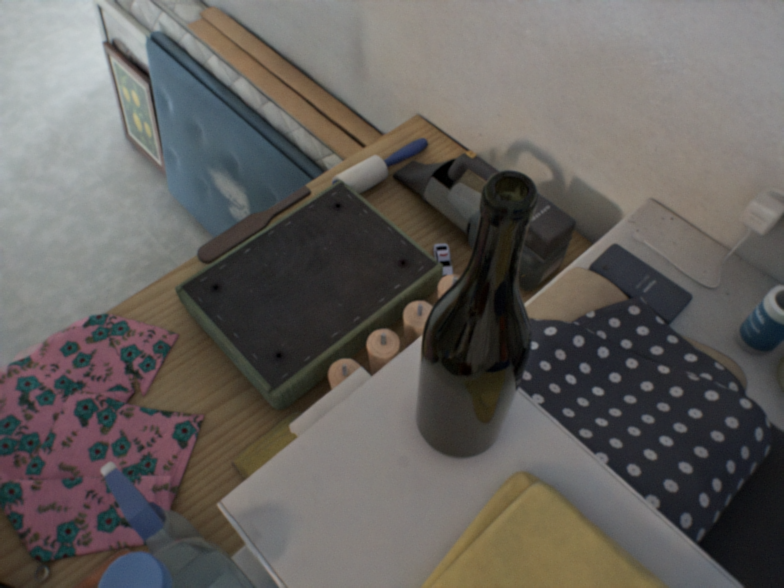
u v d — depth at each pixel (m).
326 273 1.102
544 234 1.063
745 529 0.768
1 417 1.018
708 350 0.872
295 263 1.112
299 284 1.089
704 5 0.844
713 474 0.720
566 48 1.046
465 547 0.533
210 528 0.958
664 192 1.065
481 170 1.123
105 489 0.963
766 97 0.853
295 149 1.722
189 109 1.946
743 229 0.993
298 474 0.574
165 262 2.275
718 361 0.856
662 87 0.957
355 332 1.042
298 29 1.632
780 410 0.883
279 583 0.526
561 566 0.525
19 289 2.209
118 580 0.494
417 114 1.458
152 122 2.308
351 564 0.534
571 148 1.163
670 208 1.074
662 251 1.026
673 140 0.995
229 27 1.817
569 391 0.806
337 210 1.176
